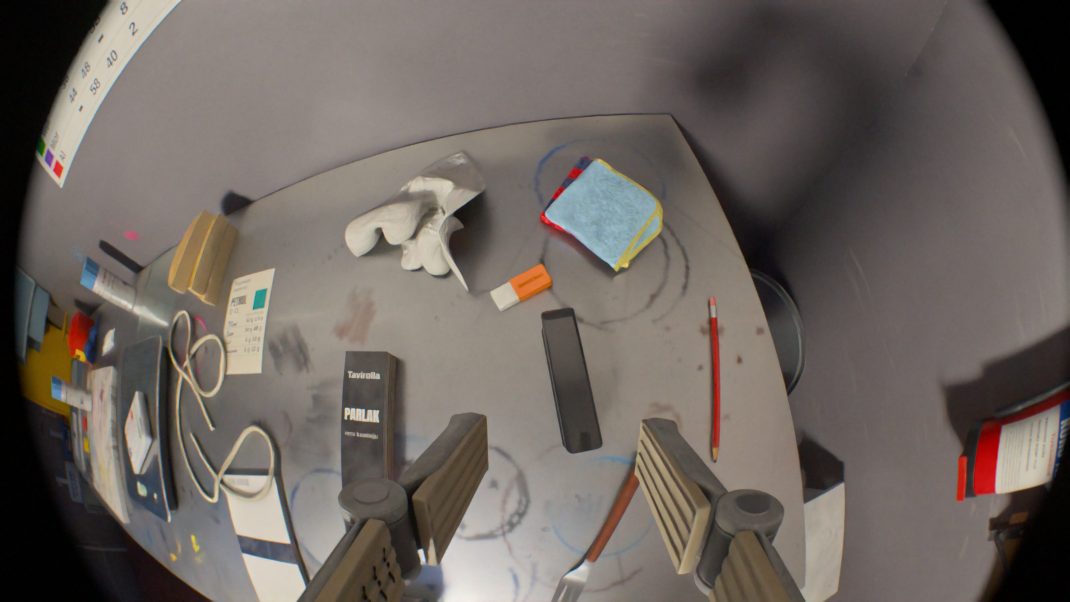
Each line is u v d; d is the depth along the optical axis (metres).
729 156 0.570
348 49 0.263
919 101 0.266
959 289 0.289
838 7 0.207
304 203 0.399
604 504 0.275
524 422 0.302
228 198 0.384
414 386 0.313
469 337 0.331
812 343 0.819
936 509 0.262
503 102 0.405
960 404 0.272
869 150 0.469
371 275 0.356
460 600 0.237
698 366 0.318
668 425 0.108
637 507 0.272
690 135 0.510
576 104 0.428
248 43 0.185
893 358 0.500
